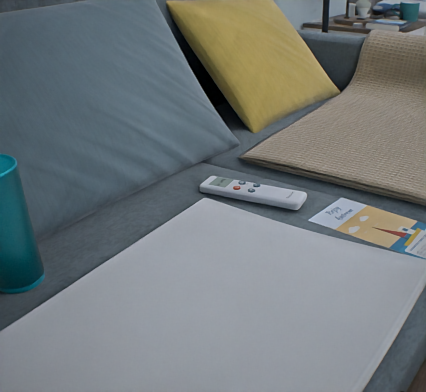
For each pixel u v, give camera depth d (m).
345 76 1.408
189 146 0.918
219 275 0.640
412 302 0.578
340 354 0.508
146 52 0.873
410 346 0.550
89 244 0.726
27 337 0.533
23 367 0.493
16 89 0.689
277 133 1.076
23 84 0.697
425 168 0.900
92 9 0.833
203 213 0.769
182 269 0.650
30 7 0.813
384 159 0.938
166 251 0.683
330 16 2.176
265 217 0.765
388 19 1.958
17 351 0.513
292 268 0.651
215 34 1.094
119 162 0.797
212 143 0.973
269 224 0.748
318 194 0.864
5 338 0.530
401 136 1.043
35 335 0.536
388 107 1.214
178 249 0.688
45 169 0.708
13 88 0.687
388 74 1.304
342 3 2.231
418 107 1.213
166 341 0.535
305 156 0.953
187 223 0.744
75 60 0.760
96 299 0.594
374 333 0.533
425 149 0.979
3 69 0.683
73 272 0.664
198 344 0.530
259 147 1.006
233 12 1.146
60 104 0.728
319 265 0.655
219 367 0.498
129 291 0.609
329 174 0.885
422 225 0.751
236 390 0.469
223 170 0.956
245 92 1.103
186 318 0.568
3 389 0.464
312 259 0.668
